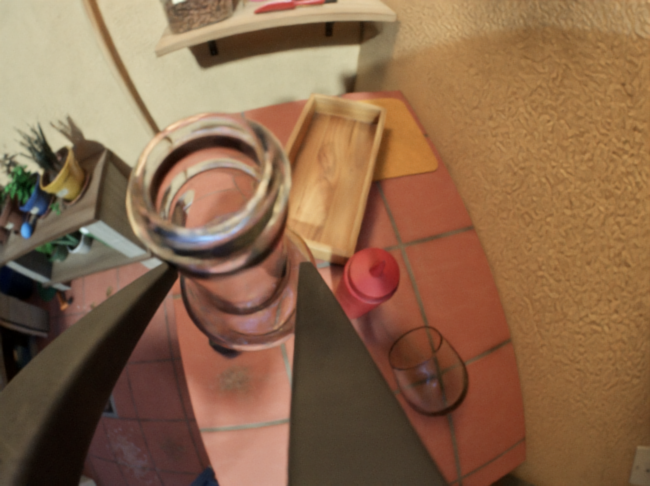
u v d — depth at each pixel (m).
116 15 0.366
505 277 0.395
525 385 0.343
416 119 0.549
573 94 0.176
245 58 0.680
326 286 0.082
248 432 0.332
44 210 0.645
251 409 0.346
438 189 0.484
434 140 0.523
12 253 0.605
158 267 0.090
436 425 0.338
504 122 0.316
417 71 0.491
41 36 0.235
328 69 0.797
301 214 0.444
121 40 0.450
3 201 0.494
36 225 0.655
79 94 0.522
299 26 0.619
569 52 0.149
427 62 0.445
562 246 0.261
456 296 0.413
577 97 0.172
